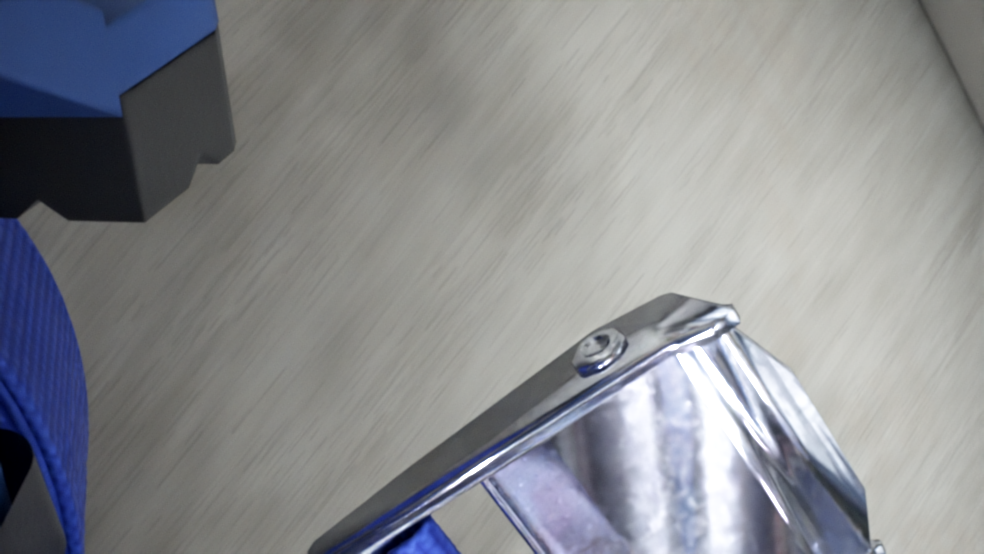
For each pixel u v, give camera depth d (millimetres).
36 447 145
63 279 226
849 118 310
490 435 155
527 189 269
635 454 156
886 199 319
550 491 162
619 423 154
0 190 138
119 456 235
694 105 287
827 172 308
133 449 236
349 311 253
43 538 108
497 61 261
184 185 139
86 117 132
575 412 153
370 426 258
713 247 294
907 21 315
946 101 325
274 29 238
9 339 146
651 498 158
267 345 246
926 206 327
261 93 238
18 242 160
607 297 282
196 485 242
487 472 154
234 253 240
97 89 127
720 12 287
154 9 133
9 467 113
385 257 255
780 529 161
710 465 157
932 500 343
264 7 236
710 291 296
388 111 251
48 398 149
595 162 276
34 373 148
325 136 246
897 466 334
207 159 142
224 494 245
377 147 251
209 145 142
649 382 153
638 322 156
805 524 161
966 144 331
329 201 248
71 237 225
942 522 346
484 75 260
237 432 245
